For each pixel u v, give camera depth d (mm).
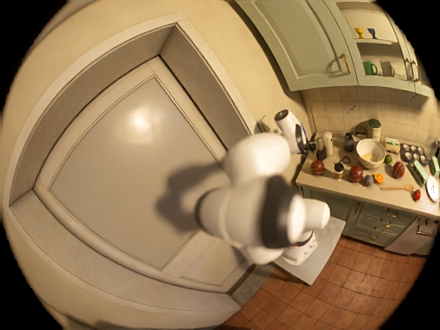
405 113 272
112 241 568
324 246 522
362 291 412
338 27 232
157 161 698
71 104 279
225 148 926
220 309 791
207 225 242
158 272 737
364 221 614
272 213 161
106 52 236
